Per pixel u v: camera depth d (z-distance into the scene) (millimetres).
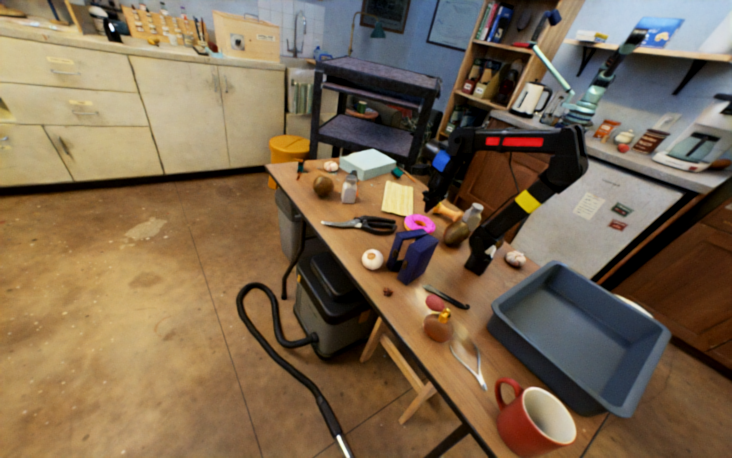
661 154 1595
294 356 1300
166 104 1869
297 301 1346
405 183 1231
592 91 1689
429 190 829
